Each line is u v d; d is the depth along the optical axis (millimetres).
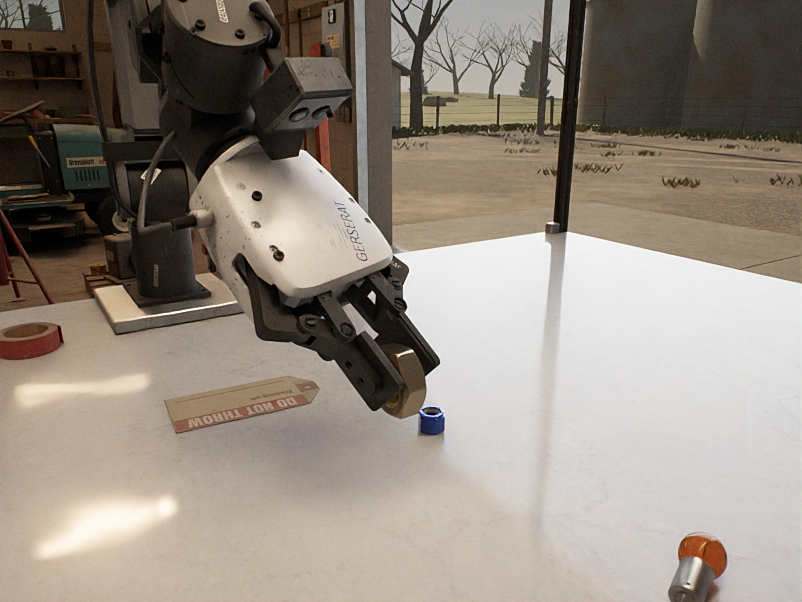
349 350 362
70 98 7106
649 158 12263
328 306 364
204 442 448
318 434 458
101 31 7092
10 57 6717
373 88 4429
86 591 312
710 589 313
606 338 643
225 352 608
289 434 459
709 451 436
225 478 405
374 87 4431
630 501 382
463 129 22632
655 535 352
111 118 7376
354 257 388
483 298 774
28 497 386
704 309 733
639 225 5614
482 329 669
